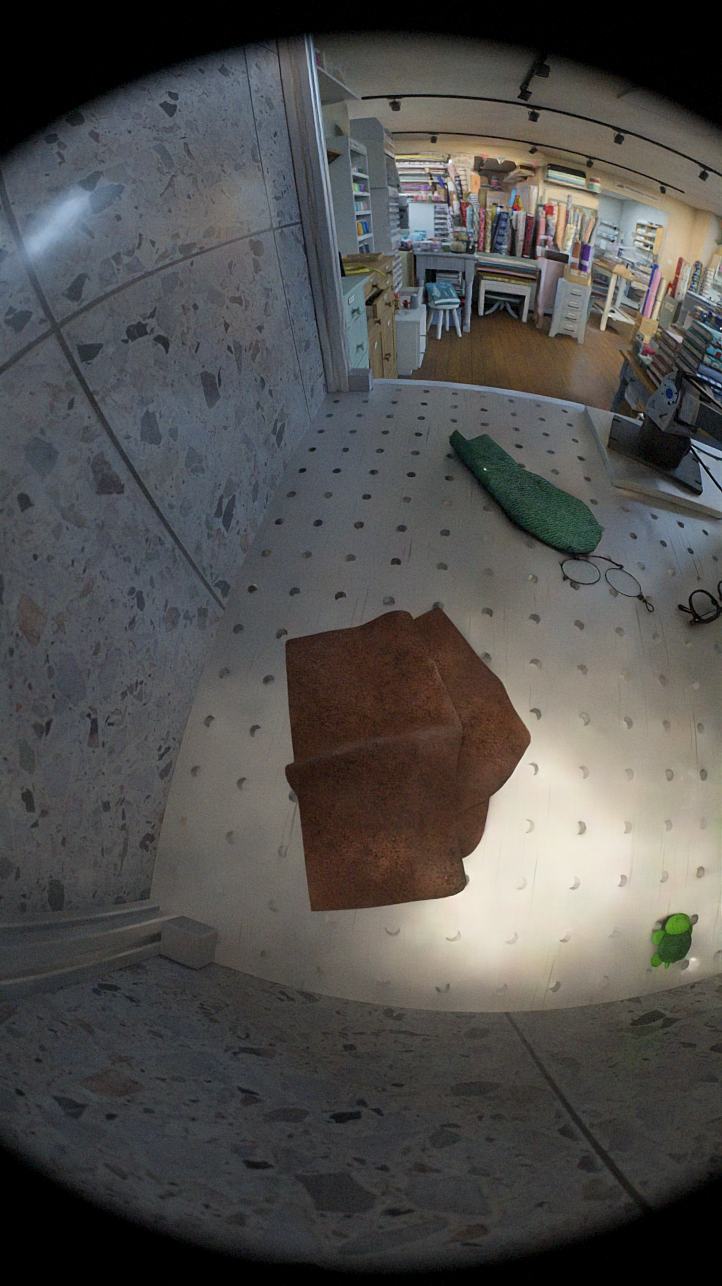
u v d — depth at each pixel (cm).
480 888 28.8
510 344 241.9
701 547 43.5
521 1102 10.0
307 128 14.9
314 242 34.9
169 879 29.7
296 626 40.6
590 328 283.7
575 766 32.8
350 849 30.5
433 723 33.7
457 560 43.2
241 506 41.8
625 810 30.4
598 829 30.0
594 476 49.5
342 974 25.9
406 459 51.5
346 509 47.5
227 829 31.9
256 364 36.2
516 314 288.6
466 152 187.1
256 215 22.5
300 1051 15.3
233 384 33.2
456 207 201.2
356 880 29.3
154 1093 7.2
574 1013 21.1
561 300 220.6
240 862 30.6
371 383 61.0
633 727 33.8
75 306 11.9
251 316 31.4
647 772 31.7
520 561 42.8
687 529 45.0
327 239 34.3
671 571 42.1
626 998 21.8
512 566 42.6
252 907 28.7
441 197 194.7
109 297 14.0
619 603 39.9
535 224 222.0
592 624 39.0
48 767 18.7
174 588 32.1
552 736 34.2
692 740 32.5
